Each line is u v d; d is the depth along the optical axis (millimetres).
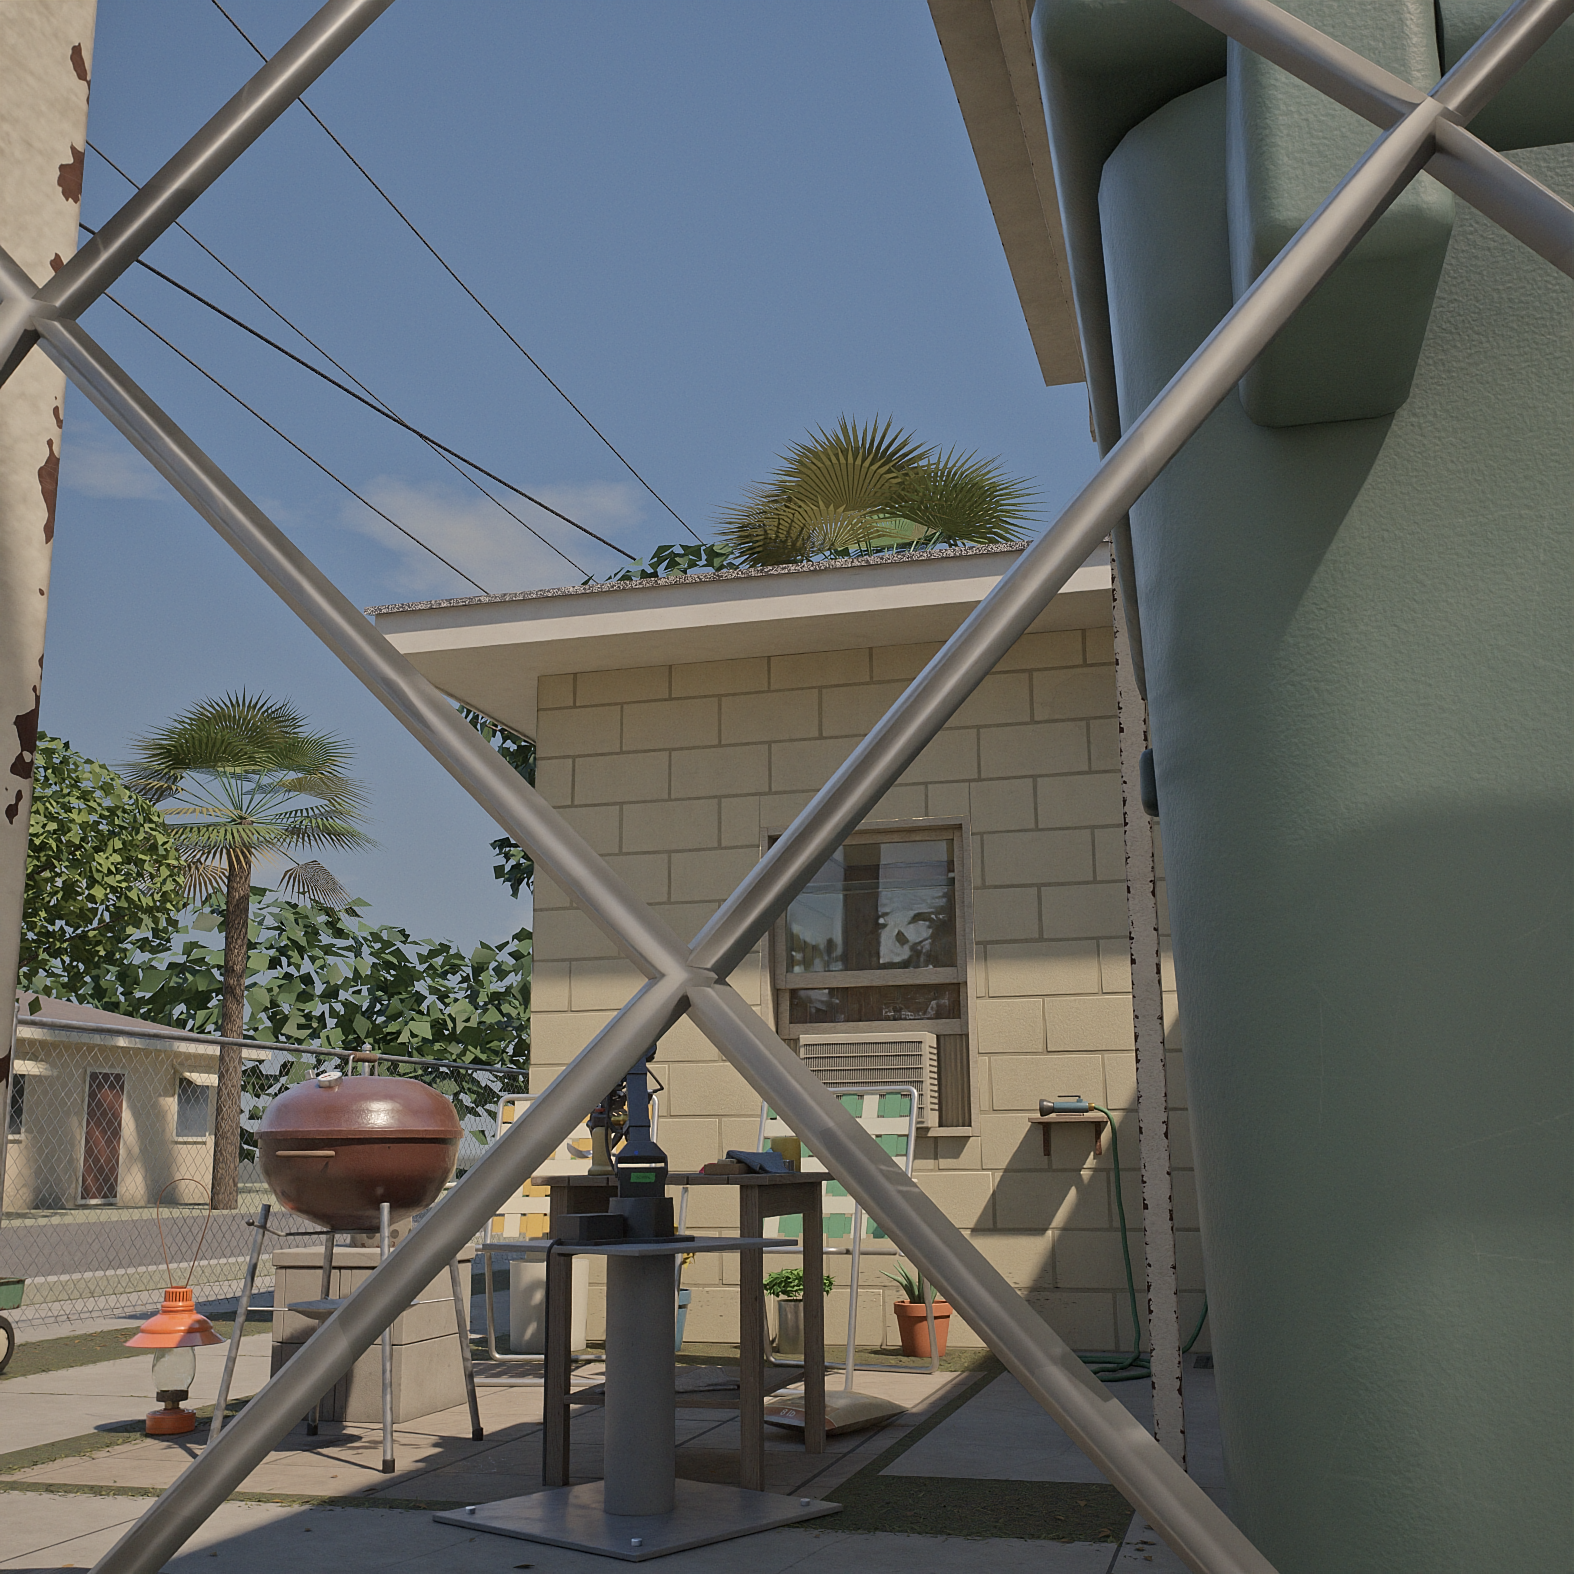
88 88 341
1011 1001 6180
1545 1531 281
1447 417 313
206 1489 77
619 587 6357
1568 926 295
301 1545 3028
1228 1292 320
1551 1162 290
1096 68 339
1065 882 6213
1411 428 314
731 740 6660
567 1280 3647
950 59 2788
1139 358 350
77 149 336
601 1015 6581
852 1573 2787
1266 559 320
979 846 6321
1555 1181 289
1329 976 305
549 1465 3569
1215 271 333
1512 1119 292
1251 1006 315
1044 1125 6057
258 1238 3975
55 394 325
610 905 80
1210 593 328
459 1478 3654
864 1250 5036
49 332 91
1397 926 301
